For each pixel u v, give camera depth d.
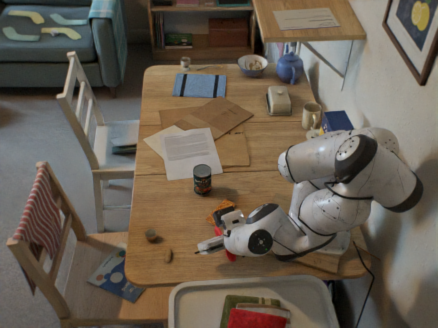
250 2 3.757
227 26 3.866
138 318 1.765
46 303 2.319
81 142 2.208
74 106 3.456
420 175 1.316
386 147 1.170
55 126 3.287
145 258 1.599
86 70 3.337
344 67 1.913
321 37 1.676
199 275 1.554
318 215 1.170
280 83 2.373
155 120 2.140
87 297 1.824
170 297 1.461
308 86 2.356
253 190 1.833
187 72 2.433
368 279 1.741
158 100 2.252
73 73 2.240
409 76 1.367
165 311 1.784
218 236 1.563
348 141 1.110
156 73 2.421
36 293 2.357
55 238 1.737
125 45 3.680
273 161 1.955
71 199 2.802
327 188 1.165
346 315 2.021
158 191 1.821
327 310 1.455
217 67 2.470
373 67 1.626
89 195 2.827
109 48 3.220
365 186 1.103
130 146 2.394
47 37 3.271
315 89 2.384
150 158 1.956
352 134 1.241
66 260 2.495
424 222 1.305
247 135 2.074
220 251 1.623
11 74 3.329
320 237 1.240
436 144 1.228
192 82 2.361
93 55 3.265
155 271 1.563
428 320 1.315
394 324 1.537
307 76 2.542
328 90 2.158
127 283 1.860
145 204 1.773
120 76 3.443
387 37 1.511
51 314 2.278
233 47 3.932
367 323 1.777
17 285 2.389
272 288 1.511
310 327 1.420
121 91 3.605
